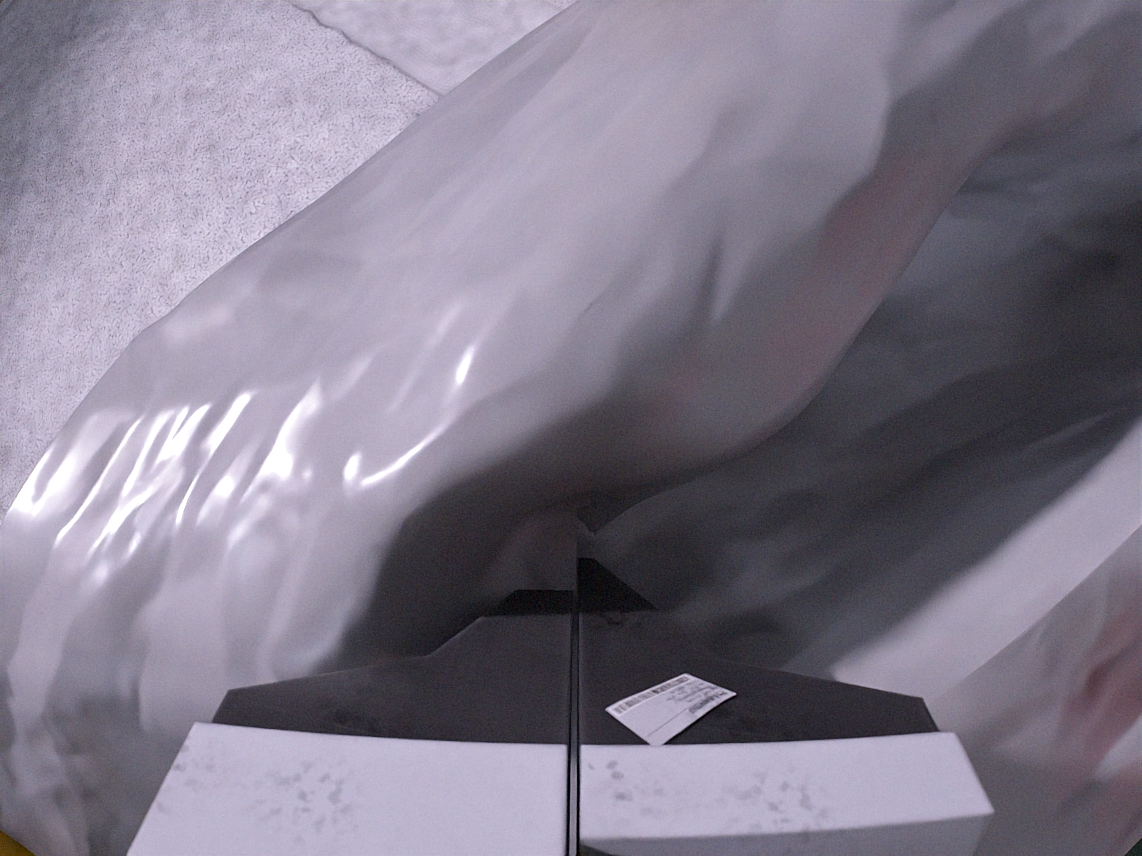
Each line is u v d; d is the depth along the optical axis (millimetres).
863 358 158
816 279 98
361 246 131
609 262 95
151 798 150
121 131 228
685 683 86
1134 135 134
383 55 217
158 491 121
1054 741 108
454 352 100
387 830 63
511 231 105
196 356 131
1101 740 107
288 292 131
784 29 101
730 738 77
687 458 108
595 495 123
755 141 95
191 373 129
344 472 103
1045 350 160
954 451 145
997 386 155
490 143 129
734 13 108
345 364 114
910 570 126
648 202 96
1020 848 109
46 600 122
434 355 102
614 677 89
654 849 64
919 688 114
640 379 96
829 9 101
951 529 128
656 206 95
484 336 98
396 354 107
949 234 161
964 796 65
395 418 102
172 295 208
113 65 238
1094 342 160
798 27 100
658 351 95
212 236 210
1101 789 107
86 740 134
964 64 95
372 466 101
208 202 214
